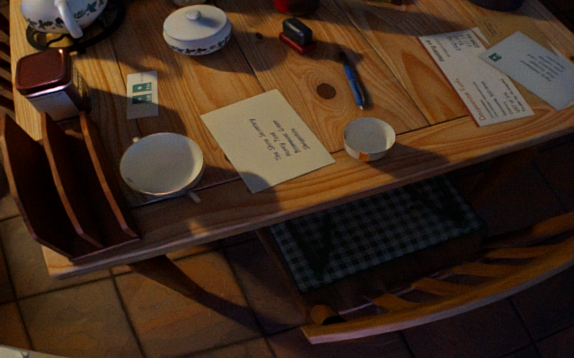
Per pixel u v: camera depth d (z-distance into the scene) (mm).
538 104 737
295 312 1323
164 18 842
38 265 1394
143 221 660
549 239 1398
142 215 664
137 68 787
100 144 694
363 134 698
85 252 627
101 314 1323
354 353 1262
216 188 681
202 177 690
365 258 910
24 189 566
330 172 689
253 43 804
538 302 1304
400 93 750
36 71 649
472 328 1280
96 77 782
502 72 768
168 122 734
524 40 800
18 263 1397
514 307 1304
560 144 1556
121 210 611
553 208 1445
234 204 669
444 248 944
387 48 794
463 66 774
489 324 1283
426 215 944
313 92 753
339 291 911
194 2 838
